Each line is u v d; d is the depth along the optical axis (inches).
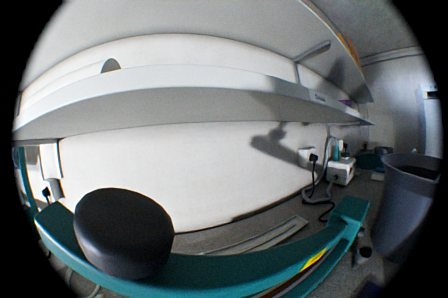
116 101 3.01
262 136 16.39
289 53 16.73
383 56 27.71
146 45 10.23
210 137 13.82
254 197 16.39
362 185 14.98
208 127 13.69
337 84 25.97
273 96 4.63
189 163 13.06
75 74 3.11
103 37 6.58
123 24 6.58
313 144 21.36
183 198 12.86
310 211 14.06
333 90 26.13
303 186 20.80
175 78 3.01
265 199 17.19
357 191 14.02
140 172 11.05
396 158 5.53
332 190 17.73
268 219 14.57
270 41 14.21
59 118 1.98
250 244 10.42
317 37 10.96
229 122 14.58
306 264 2.69
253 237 11.17
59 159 5.82
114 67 5.45
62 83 2.54
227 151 14.63
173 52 11.63
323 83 23.53
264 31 12.14
